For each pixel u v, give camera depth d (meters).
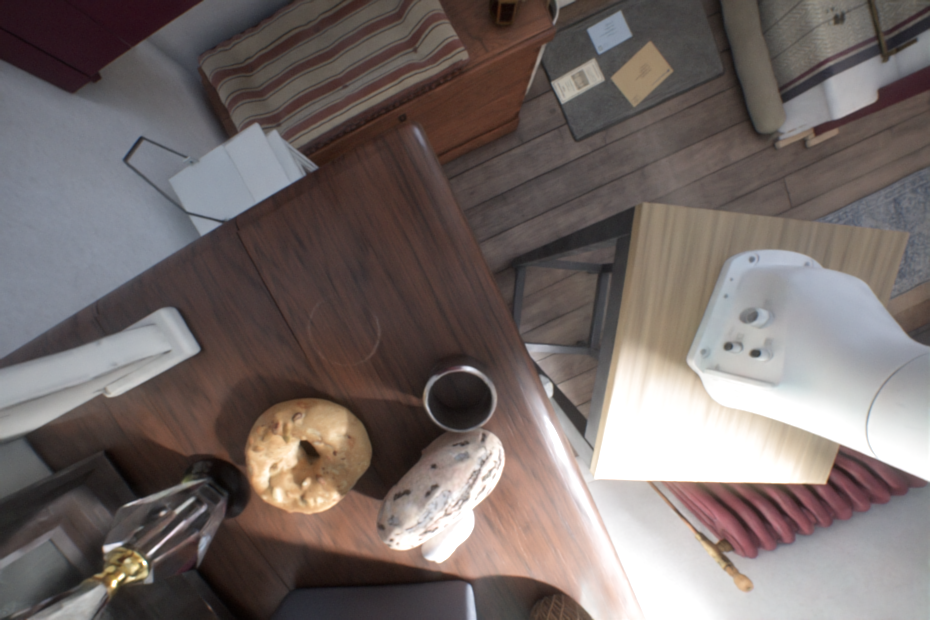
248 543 0.203
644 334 0.326
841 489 0.627
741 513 0.664
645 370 0.334
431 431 0.185
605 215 1.113
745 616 0.600
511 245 1.136
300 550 0.204
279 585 0.211
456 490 0.136
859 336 0.216
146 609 0.175
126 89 0.445
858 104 0.851
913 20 0.761
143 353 0.152
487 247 1.138
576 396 1.248
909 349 0.193
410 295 0.170
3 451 0.177
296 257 0.166
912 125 1.038
